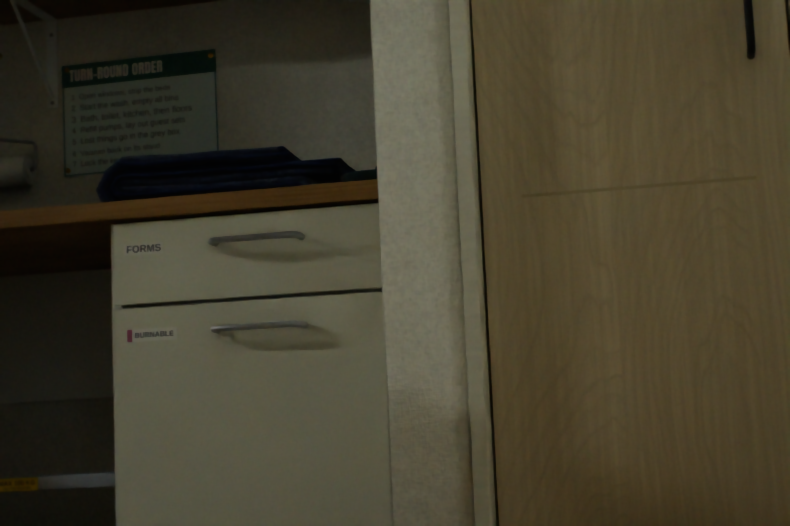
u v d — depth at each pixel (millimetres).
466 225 1755
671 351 1724
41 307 2642
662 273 1738
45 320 2638
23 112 2721
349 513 2004
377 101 1806
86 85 2698
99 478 2269
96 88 2693
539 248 1772
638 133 1764
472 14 1826
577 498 1726
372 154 2572
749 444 1693
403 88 1801
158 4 2668
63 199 2683
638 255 1746
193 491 2054
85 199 2674
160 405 2080
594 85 1783
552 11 1805
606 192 1763
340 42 2609
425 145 1786
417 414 1747
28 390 2628
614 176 1764
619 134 1769
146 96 2671
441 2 1804
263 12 2647
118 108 2679
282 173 2248
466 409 1736
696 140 1749
